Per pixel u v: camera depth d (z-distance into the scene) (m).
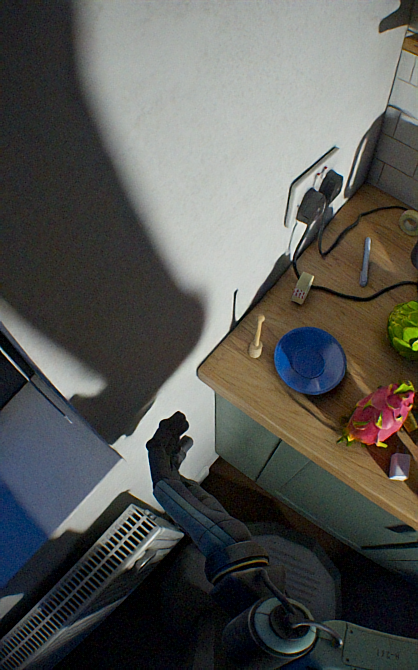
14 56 0.141
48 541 0.465
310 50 0.351
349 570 1.222
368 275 0.743
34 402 0.567
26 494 0.494
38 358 0.303
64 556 0.642
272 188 0.491
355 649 0.261
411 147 0.742
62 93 0.181
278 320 0.690
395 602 1.135
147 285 0.384
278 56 0.317
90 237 0.278
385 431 0.527
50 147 0.200
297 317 0.693
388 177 0.845
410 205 0.855
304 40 0.329
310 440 0.584
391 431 0.530
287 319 0.691
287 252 0.703
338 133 0.570
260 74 0.316
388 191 0.873
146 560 0.687
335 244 0.775
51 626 0.549
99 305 0.336
